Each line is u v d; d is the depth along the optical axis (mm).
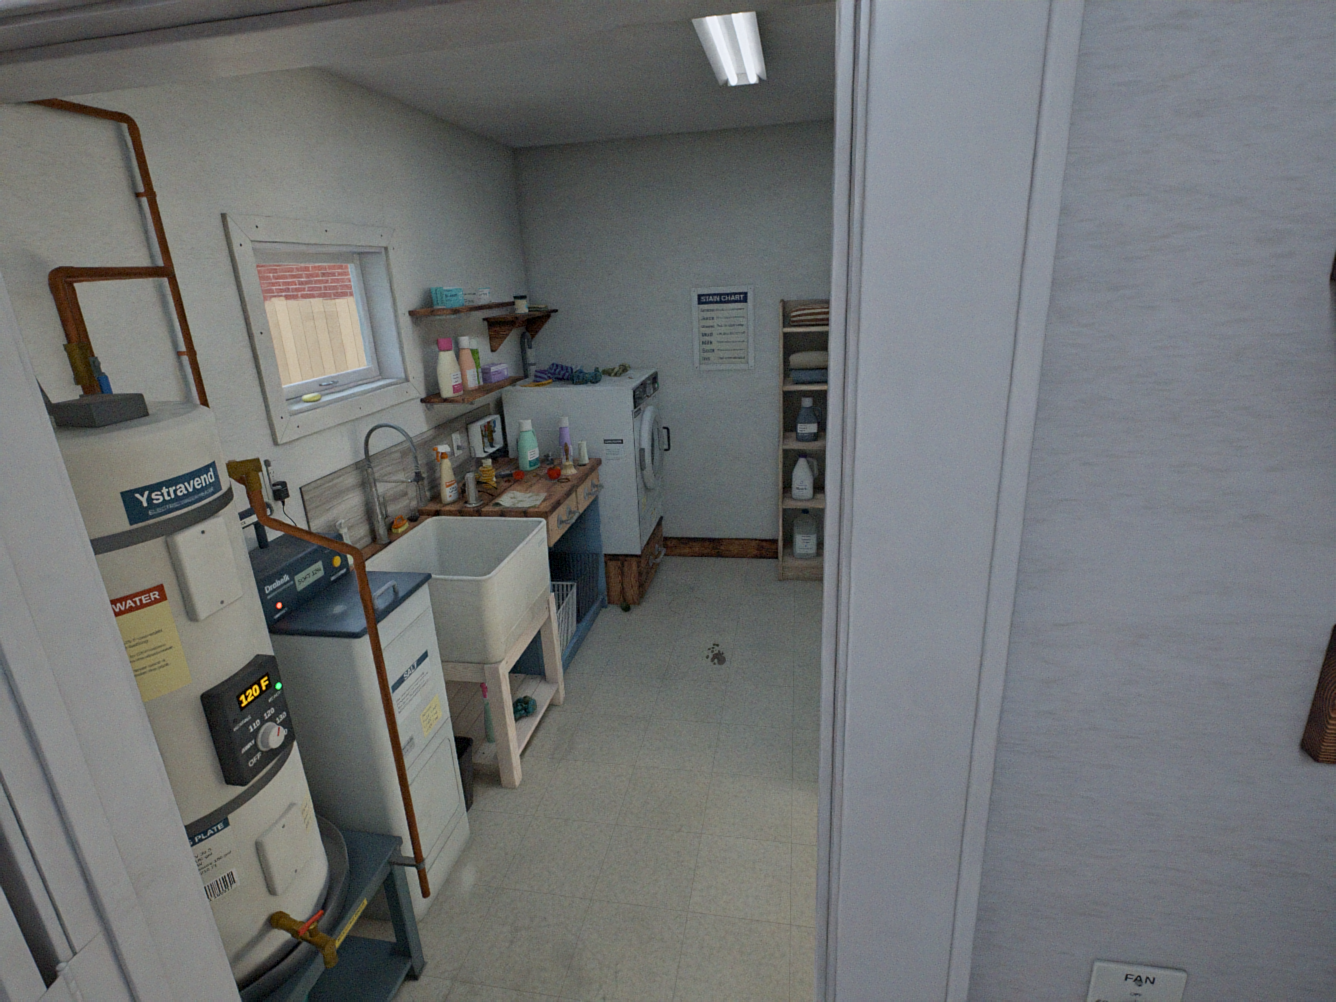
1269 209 396
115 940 896
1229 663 481
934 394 448
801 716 2944
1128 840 539
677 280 4111
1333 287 402
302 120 2336
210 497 1291
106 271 1341
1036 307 416
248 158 2109
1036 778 537
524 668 3218
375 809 1952
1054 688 511
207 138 1962
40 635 810
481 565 3001
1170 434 443
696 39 2306
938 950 588
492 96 2885
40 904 817
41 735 802
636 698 3129
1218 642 478
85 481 1096
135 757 928
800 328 3735
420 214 3069
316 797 1981
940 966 593
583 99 3012
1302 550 450
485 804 2543
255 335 2117
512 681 3099
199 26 512
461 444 3443
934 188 411
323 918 1532
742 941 1975
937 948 587
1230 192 397
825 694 590
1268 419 430
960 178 407
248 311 2090
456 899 2157
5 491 773
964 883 556
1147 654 490
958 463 458
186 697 1259
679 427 4392
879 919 589
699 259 4051
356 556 1480
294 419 2285
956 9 382
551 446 3803
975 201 409
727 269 4039
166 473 1195
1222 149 392
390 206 2843
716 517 4537
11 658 770
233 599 1321
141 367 1772
